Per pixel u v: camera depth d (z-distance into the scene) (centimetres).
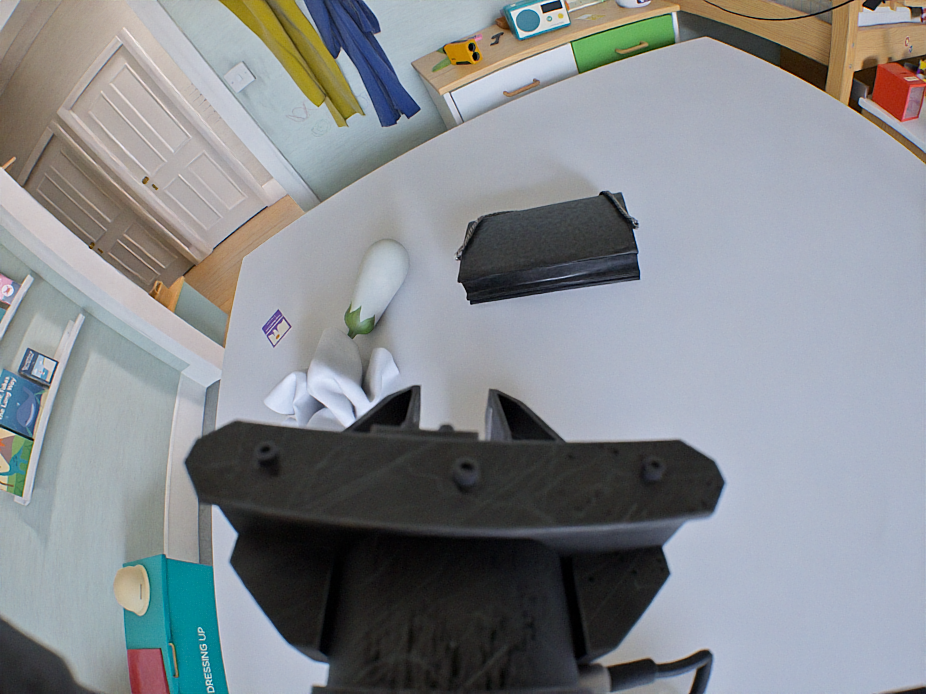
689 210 48.1
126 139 215.7
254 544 7.9
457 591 6.3
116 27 144.1
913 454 21.1
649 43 87.6
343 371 45.9
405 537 7.4
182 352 183.9
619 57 90.6
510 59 85.6
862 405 26.8
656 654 25.1
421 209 71.5
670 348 40.1
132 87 187.8
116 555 106.1
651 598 7.4
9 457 74.0
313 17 88.3
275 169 131.9
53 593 68.2
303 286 74.3
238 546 7.8
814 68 109.0
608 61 91.3
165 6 70.0
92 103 177.3
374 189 83.4
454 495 6.4
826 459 26.7
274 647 37.8
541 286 47.4
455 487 6.6
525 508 6.3
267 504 5.8
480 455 7.2
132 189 245.2
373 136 136.4
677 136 56.5
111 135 205.9
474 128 81.6
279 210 297.5
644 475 6.9
